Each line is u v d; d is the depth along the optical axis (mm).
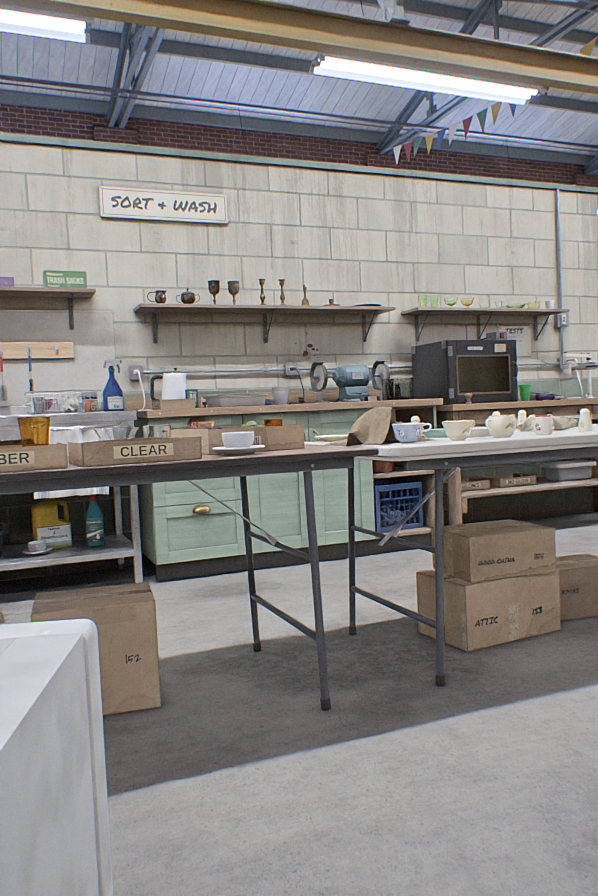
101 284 4301
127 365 4370
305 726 2032
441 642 2272
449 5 9841
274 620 3096
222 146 11455
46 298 4190
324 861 1416
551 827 1495
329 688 2304
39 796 225
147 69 8992
